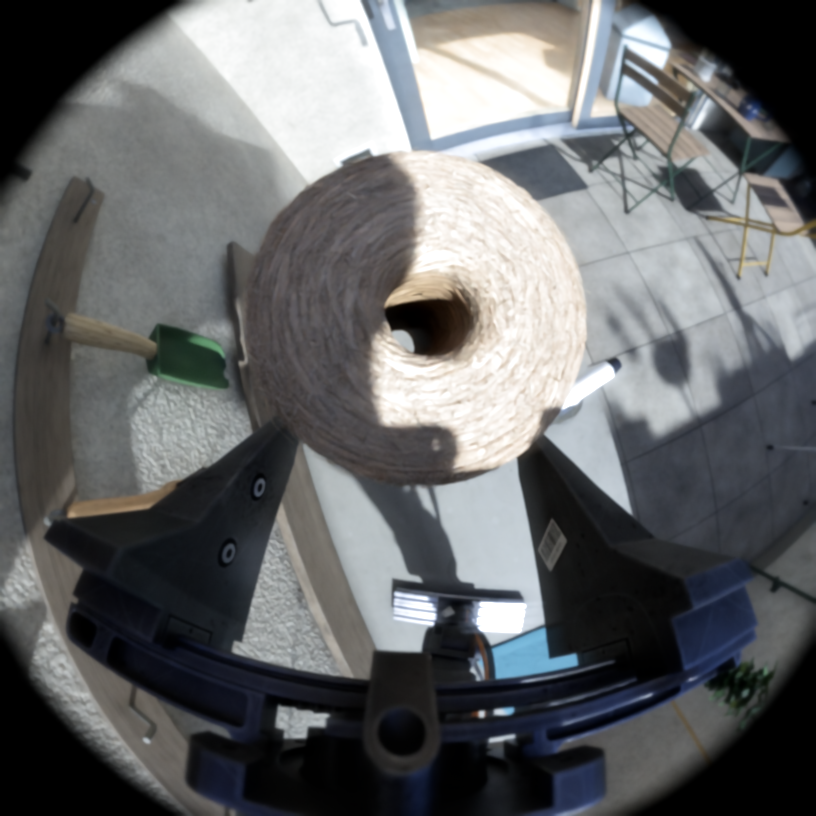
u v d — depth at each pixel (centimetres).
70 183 15.5
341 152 121.2
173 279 36.6
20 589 7.9
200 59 42.8
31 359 13.5
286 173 103.2
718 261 105.7
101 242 23.1
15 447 11.0
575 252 127.0
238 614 6.9
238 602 6.9
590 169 123.6
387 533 49.6
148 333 30.6
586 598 6.0
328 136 108.8
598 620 5.4
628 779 33.2
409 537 48.7
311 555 44.0
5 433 10.7
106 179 22.3
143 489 24.7
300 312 6.9
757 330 98.2
